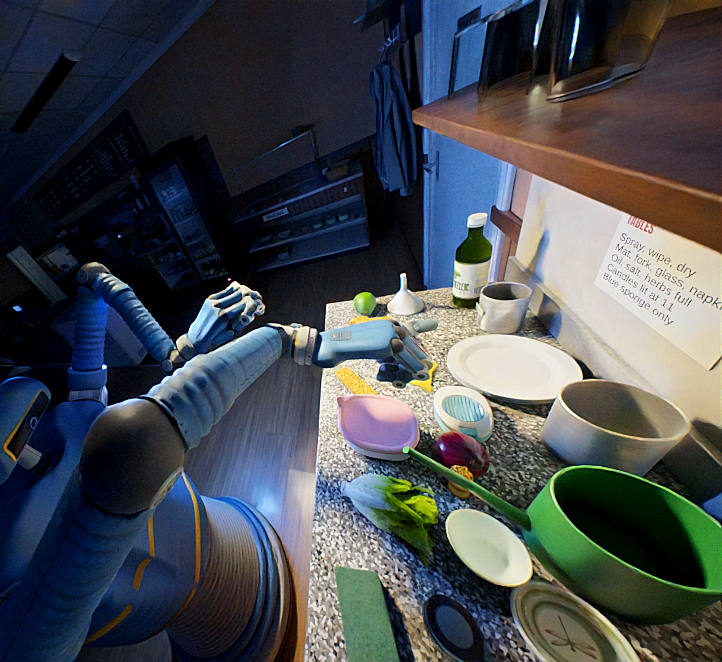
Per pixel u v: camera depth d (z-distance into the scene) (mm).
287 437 1559
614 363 430
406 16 1242
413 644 350
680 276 330
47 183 4541
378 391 646
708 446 324
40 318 3249
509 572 349
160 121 3234
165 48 2731
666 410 339
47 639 273
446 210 1307
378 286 2273
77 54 2121
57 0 1615
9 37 1681
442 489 456
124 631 553
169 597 601
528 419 478
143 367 2990
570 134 202
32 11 1595
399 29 1290
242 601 864
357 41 2232
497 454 460
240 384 363
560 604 321
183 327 3341
